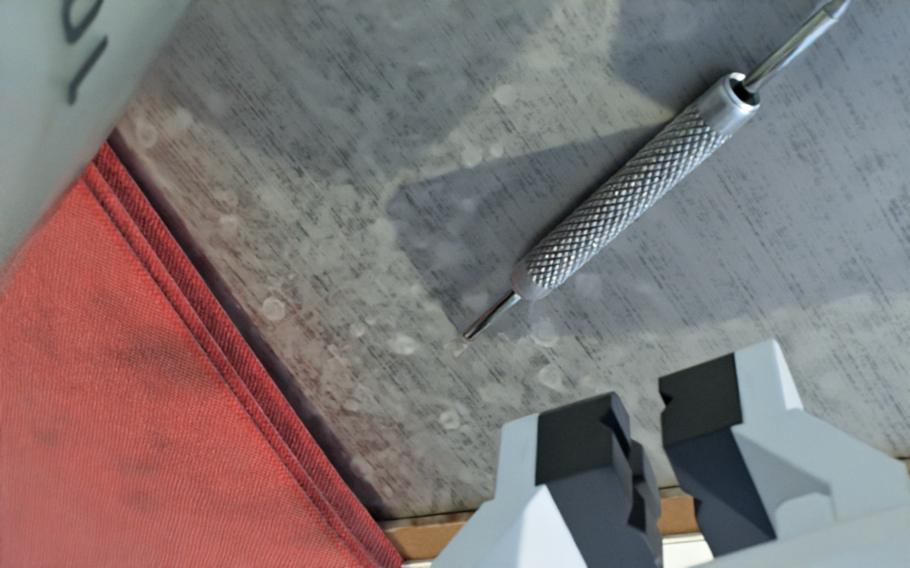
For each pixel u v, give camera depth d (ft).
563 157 0.853
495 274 0.929
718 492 0.585
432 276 0.946
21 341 1.029
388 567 1.136
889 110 0.768
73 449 1.090
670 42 0.783
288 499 1.044
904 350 0.869
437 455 1.059
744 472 0.579
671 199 0.849
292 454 1.046
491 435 1.028
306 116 0.892
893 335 0.864
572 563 0.599
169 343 0.980
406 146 0.883
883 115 0.771
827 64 0.762
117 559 1.167
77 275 0.966
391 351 1.003
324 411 1.065
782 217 0.834
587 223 0.847
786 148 0.803
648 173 0.810
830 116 0.782
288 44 0.860
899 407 0.899
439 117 0.862
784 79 0.776
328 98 0.878
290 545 1.077
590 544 0.602
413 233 0.927
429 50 0.833
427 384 1.014
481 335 0.967
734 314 0.891
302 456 1.073
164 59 0.896
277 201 0.945
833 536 0.455
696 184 0.837
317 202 0.935
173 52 0.891
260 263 0.986
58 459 1.105
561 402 0.985
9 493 1.159
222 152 0.932
